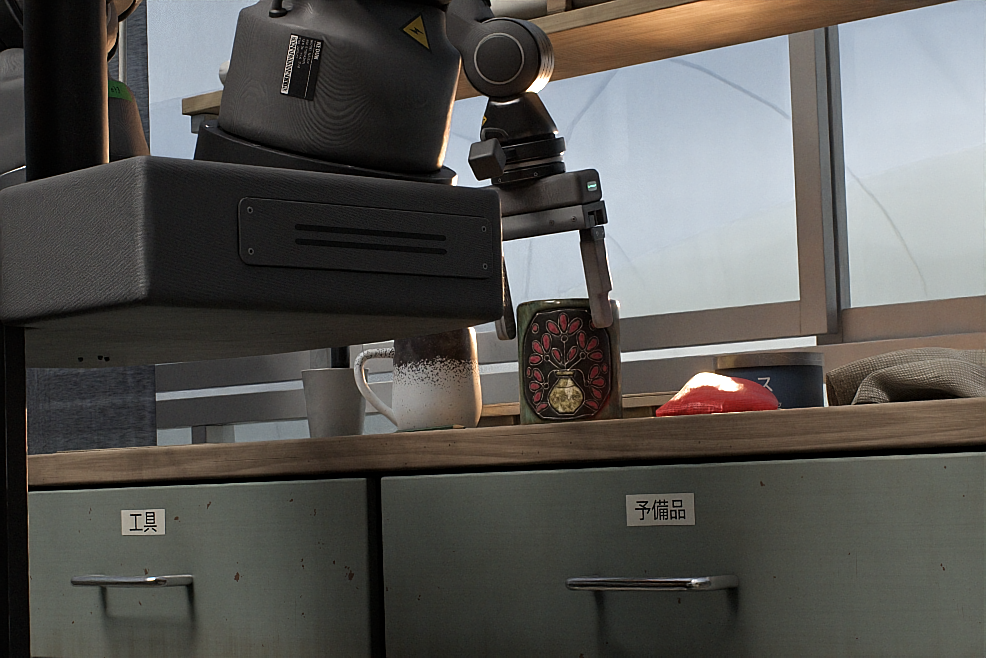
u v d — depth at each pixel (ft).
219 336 4.452
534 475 5.240
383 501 5.583
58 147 4.417
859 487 4.623
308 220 3.947
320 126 4.104
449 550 5.421
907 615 4.534
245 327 4.244
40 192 3.945
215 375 10.009
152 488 6.214
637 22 6.464
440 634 5.433
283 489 5.840
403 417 6.558
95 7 4.479
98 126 4.462
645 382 8.304
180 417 10.152
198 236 3.783
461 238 4.203
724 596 4.851
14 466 4.061
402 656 5.519
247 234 3.850
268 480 6.971
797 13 6.413
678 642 4.933
